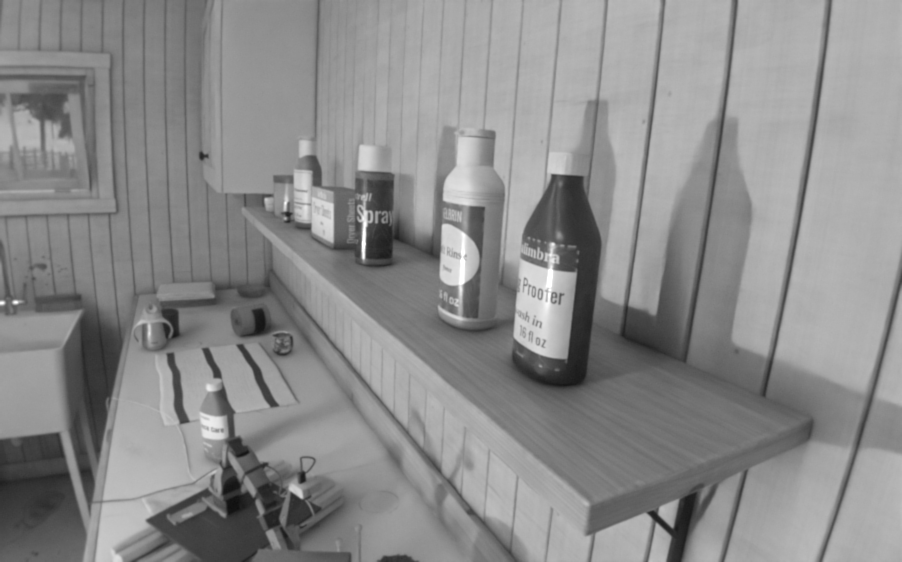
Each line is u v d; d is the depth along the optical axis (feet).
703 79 1.626
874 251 1.240
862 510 1.290
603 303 2.094
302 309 6.945
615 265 2.023
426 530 3.401
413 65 3.490
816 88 1.332
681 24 1.675
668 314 1.821
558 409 1.348
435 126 3.269
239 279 8.843
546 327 1.449
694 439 1.240
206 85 6.497
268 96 5.498
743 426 1.321
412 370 1.666
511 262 2.641
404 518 3.501
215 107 5.262
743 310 1.575
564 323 1.429
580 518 0.994
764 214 1.493
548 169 1.444
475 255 1.839
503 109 2.608
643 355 1.799
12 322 6.694
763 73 1.453
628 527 2.056
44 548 6.352
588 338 1.483
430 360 1.613
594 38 2.027
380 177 2.810
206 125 7.140
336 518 3.439
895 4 1.128
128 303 8.020
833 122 1.298
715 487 1.696
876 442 1.258
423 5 3.314
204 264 8.494
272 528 2.796
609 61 1.968
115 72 7.158
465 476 3.250
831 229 1.330
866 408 1.286
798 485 1.446
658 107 1.791
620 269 2.001
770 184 1.469
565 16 2.159
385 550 3.189
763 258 1.506
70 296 7.190
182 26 7.464
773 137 1.448
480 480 3.087
